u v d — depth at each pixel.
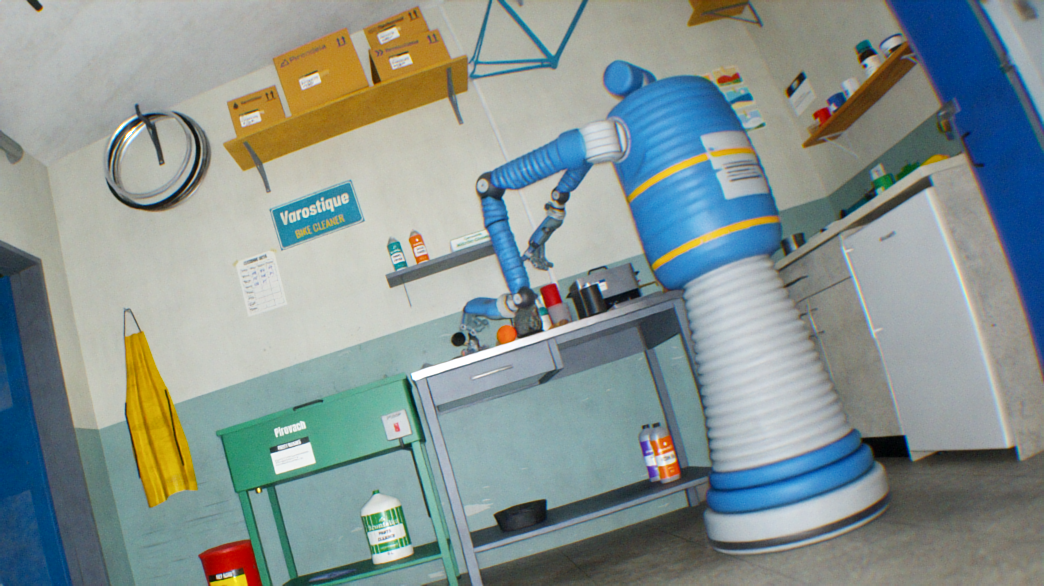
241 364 3.384
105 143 3.726
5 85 3.013
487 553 2.975
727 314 1.716
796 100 2.559
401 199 3.212
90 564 3.229
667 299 2.283
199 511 3.389
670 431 2.726
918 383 1.666
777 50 2.549
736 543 1.670
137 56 3.108
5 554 3.340
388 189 3.234
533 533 2.399
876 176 2.140
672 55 2.851
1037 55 0.654
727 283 1.712
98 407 3.599
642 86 1.940
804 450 1.541
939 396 1.566
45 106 3.278
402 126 3.235
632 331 2.807
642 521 2.768
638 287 2.601
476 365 2.496
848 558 1.272
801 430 1.562
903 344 1.706
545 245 2.997
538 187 3.022
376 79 3.085
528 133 3.050
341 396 2.667
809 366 1.588
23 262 3.384
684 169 1.699
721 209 1.656
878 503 1.426
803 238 2.453
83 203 3.733
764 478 1.606
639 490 2.492
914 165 1.821
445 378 2.526
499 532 2.663
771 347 1.625
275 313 3.353
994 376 1.306
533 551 2.916
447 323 3.107
